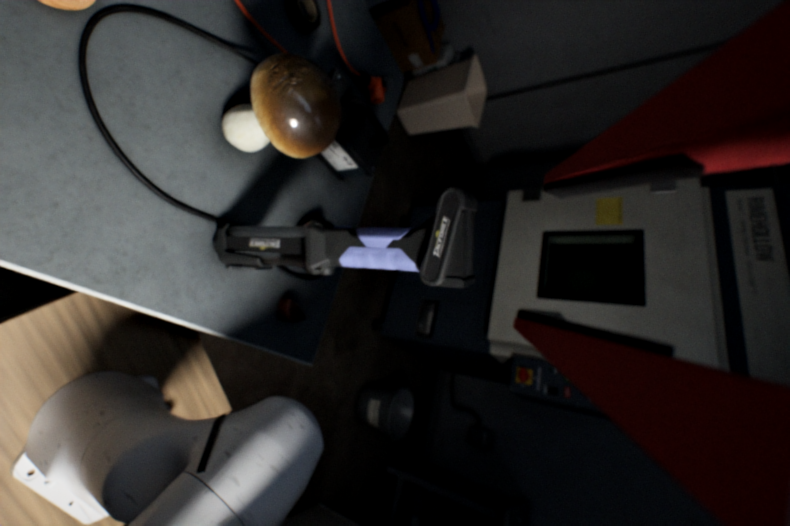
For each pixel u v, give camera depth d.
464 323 1.845
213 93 0.484
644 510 2.009
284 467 0.354
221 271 0.496
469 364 2.247
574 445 2.297
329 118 0.409
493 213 2.067
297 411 0.398
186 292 0.455
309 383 1.732
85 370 0.528
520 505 2.046
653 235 1.507
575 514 2.145
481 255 1.978
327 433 1.844
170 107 0.437
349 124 0.598
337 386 1.908
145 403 0.477
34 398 0.481
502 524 1.809
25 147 0.330
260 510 0.327
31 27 0.333
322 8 0.662
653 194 1.583
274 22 0.569
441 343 1.858
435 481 2.547
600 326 1.451
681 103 0.061
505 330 1.633
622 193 1.653
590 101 2.740
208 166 0.479
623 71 2.466
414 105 2.307
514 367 1.584
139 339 0.588
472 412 2.665
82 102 0.365
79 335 0.521
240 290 0.521
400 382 2.475
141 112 0.410
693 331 1.297
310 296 0.642
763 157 0.058
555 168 0.089
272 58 0.386
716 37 2.136
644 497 2.033
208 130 0.478
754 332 1.284
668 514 1.957
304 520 1.609
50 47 0.344
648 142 0.065
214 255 0.487
